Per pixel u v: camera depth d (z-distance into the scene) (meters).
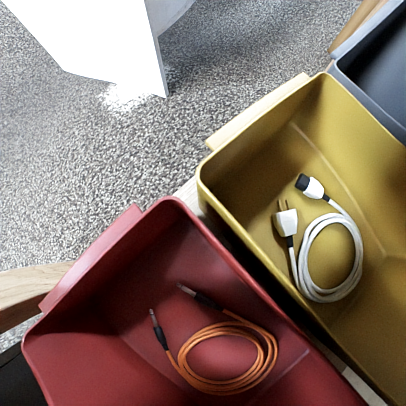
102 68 0.495
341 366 0.271
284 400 0.229
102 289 0.289
